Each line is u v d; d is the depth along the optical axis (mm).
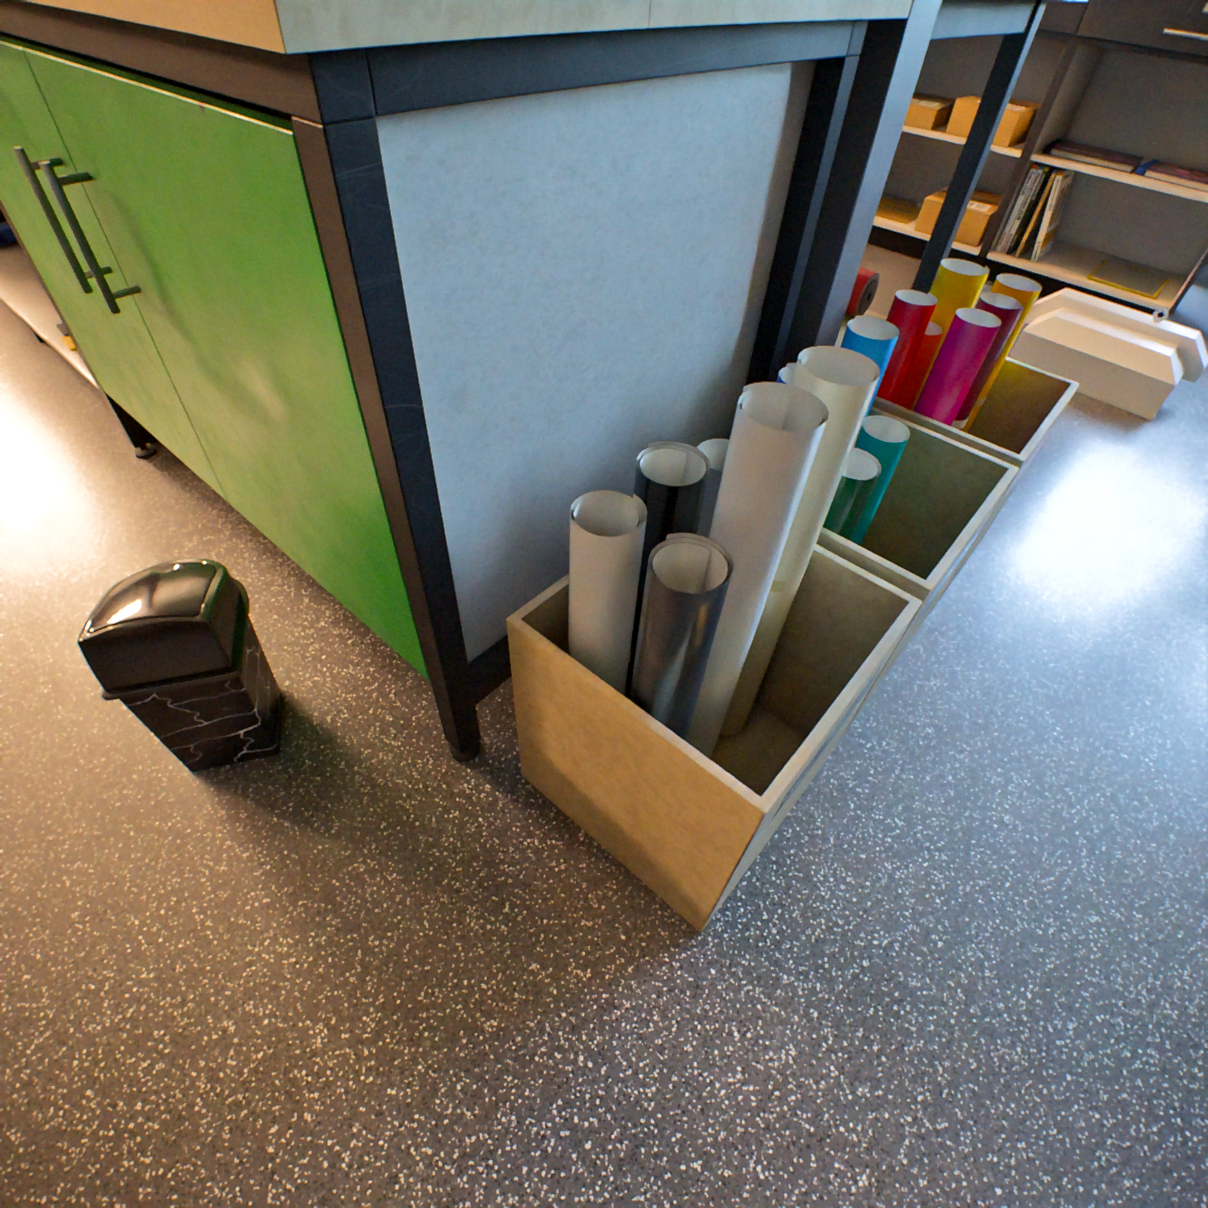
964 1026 777
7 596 1169
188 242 626
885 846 930
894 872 905
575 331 730
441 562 699
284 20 326
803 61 785
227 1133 673
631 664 876
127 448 1497
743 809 595
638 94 618
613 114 608
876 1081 735
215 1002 755
